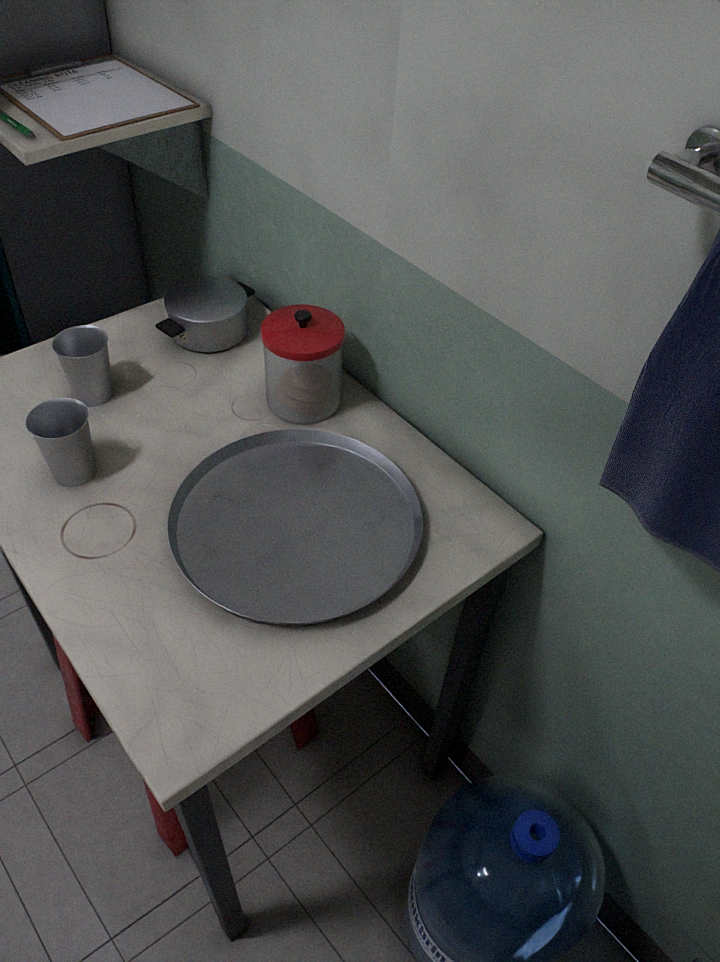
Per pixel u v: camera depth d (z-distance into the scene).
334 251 1.053
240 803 1.439
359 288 1.045
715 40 0.538
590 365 0.781
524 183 0.744
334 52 0.872
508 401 0.905
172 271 1.536
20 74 1.207
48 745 1.497
